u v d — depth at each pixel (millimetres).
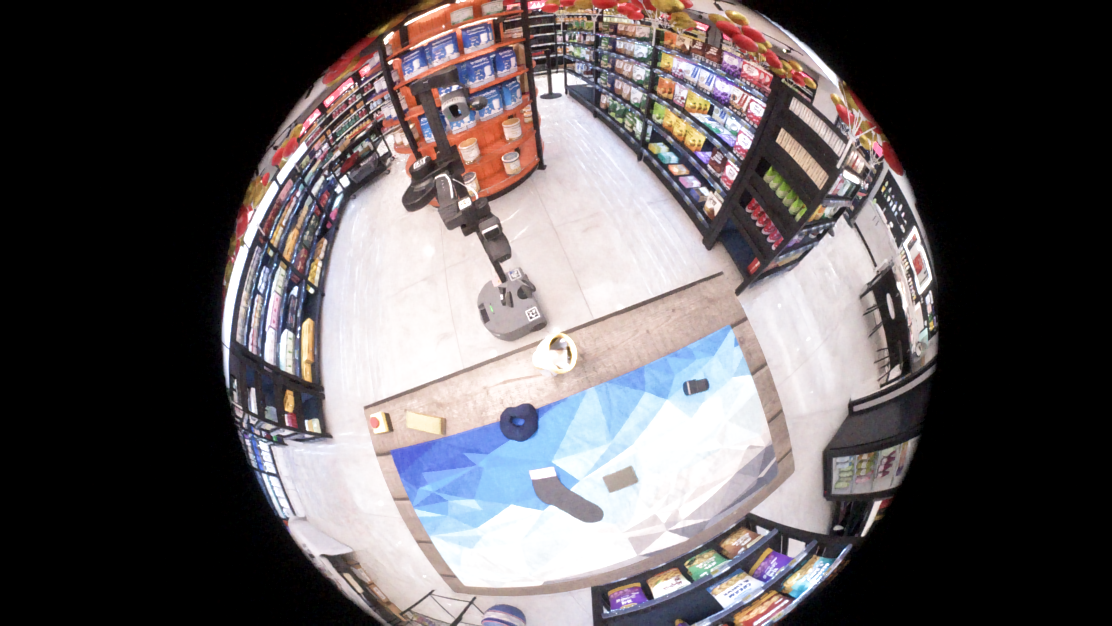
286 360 917
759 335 1551
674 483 674
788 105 492
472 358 1521
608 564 575
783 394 1408
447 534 595
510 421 728
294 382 1007
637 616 402
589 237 1783
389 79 510
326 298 1694
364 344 1544
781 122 581
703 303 863
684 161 1851
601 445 723
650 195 1928
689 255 1742
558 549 601
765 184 951
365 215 2020
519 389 778
